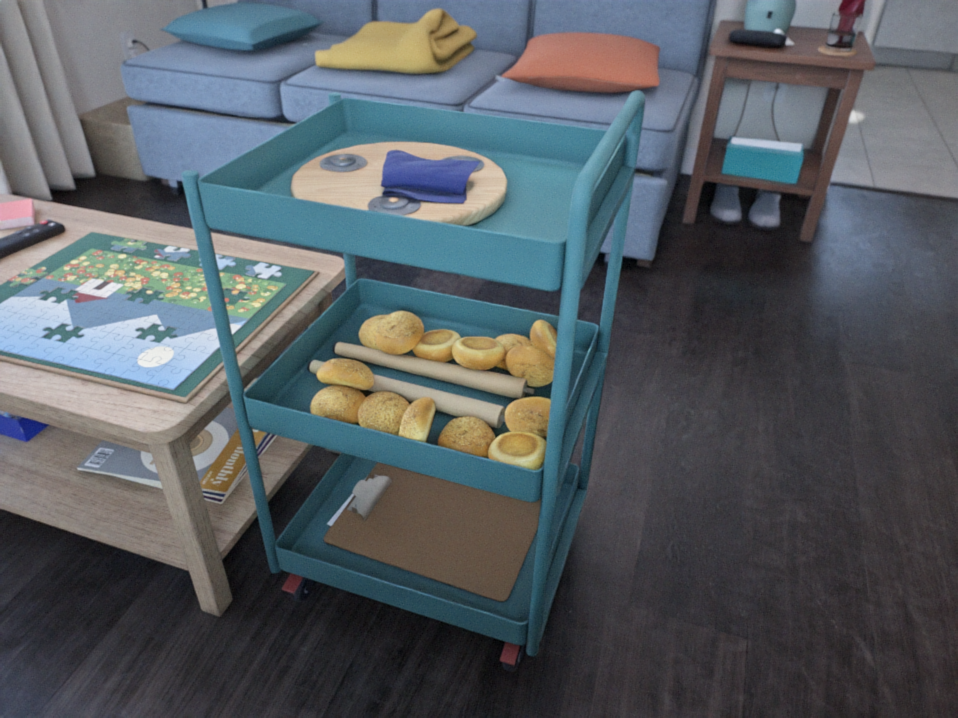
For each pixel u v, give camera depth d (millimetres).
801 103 2532
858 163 2909
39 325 1071
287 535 1148
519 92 2051
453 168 844
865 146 3078
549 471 833
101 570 1240
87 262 1230
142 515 1184
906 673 1113
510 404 934
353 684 1082
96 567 1245
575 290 695
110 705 1049
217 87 2228
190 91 2268
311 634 1148
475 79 2179
